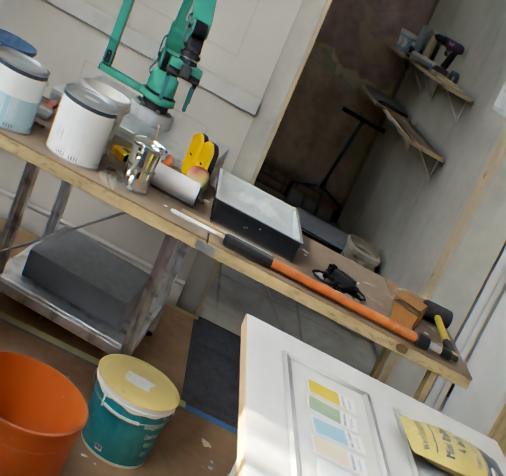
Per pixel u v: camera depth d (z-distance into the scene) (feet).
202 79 12.805
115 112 8.002
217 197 8.527
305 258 9.153
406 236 17.548
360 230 21.394
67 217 13.447
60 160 7.898
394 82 23.284
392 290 9.744
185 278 13.747
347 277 8.667
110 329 10.783
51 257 10.837
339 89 23.326
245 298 15.649
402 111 21.012
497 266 13.741
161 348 12.293
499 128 14.792
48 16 12.585
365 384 7.338
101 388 9.180
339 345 15.999
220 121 13.037
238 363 13.163
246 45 12.721
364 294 9.101
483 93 16.313
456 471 6.471
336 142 23.737
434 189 16.954
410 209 17.993
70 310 10.685
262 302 15.913
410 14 22.783
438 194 16.599
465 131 16.480
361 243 19.155
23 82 7.759
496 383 13.634
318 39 22.947
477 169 15.062
